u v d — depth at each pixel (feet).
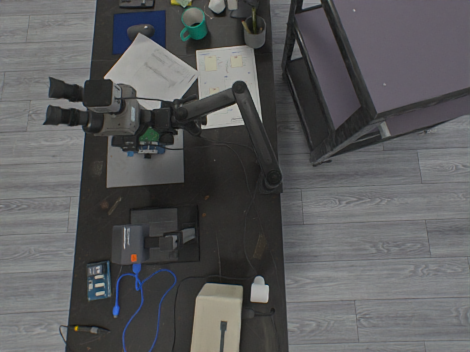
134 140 3.052
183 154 3.641
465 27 2.826
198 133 3.503
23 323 5.474
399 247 5.658
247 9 3.929
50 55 6.605
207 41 3.957
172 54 3.922
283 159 6.044
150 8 4.075
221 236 3.434
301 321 5.414
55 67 6.542
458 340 5.321
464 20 2.841
